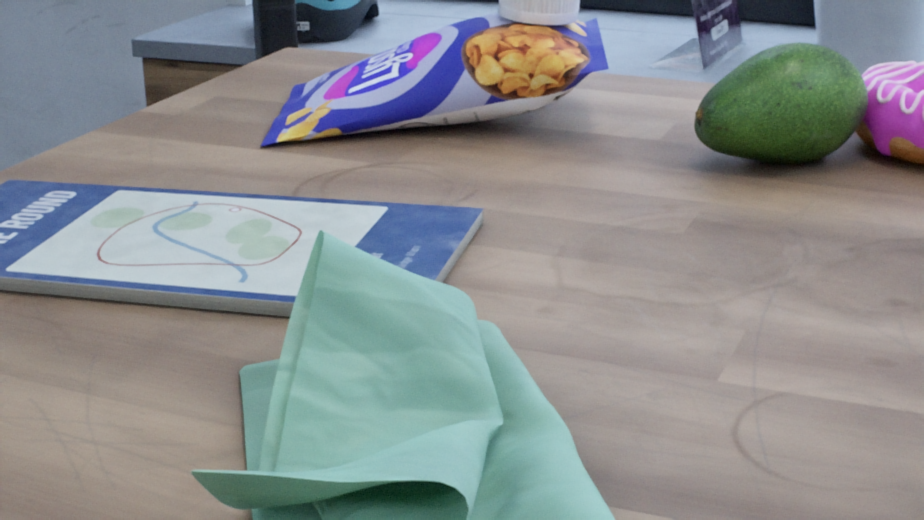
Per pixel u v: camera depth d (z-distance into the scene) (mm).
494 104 685
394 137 697
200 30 2266
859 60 1826
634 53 2030
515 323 478
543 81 673
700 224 567
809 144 620
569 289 506
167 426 412
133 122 738
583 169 640
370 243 537
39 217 575
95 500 372
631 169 638
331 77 756
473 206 595
